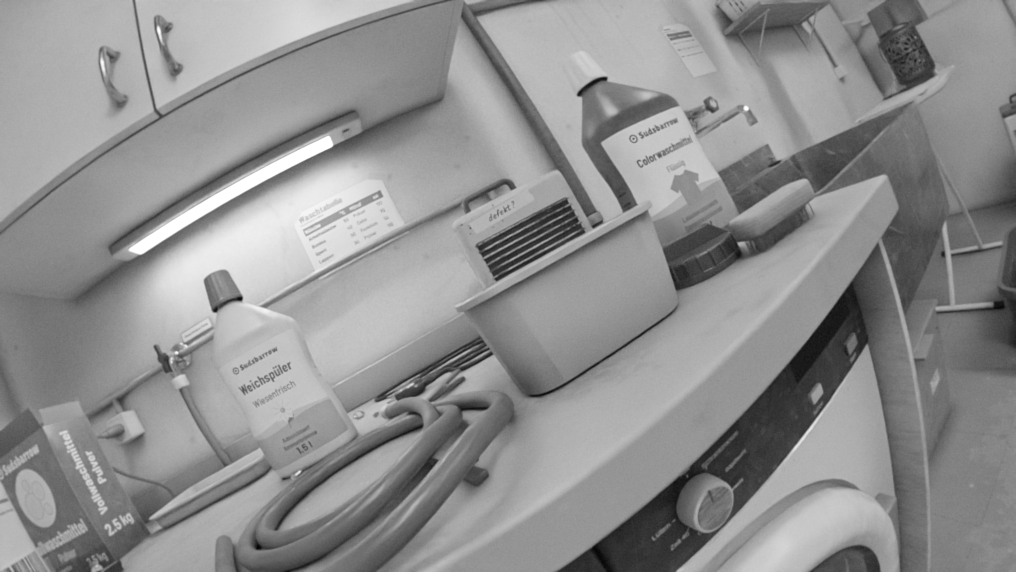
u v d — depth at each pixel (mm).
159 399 607
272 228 711
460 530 147
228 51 405
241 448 629
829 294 203
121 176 420
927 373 628
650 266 269
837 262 209
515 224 588
